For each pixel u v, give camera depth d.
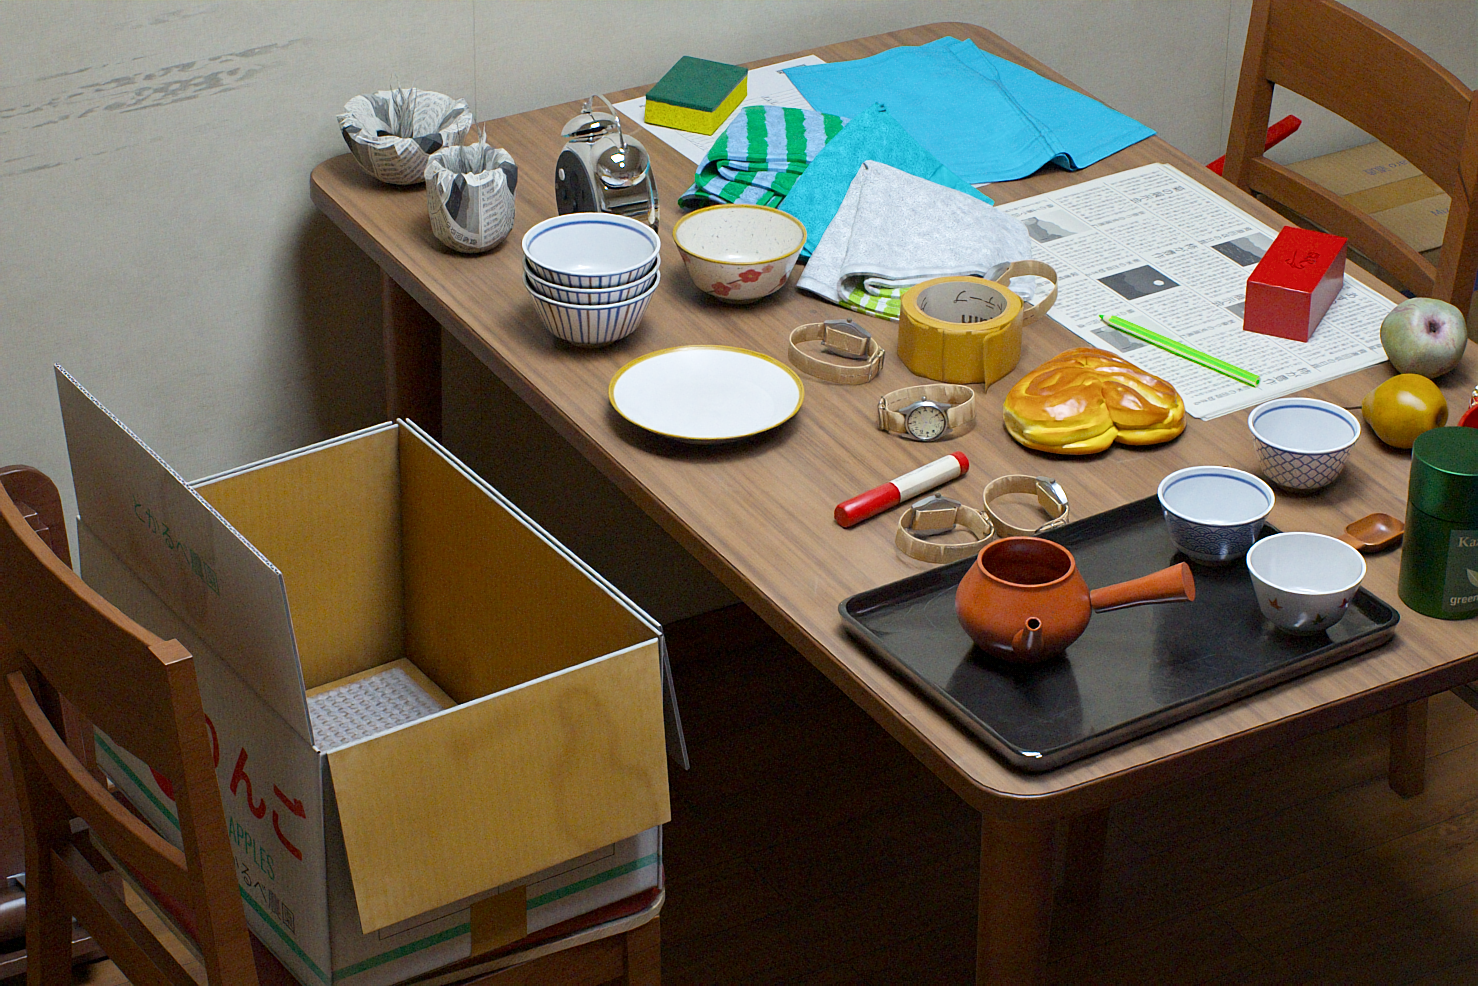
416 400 3.819
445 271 3.574
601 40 3.917
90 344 3.773
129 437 3.054
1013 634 2.969
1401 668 3.016
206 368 3.853
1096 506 3.224
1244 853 4.042
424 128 3.748
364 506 3.408
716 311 3.512
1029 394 3.299
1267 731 2.950
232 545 2.937
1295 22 4.007
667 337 3.469
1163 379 3.340
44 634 3.028
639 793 3.119
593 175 3.488
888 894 3.975
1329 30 3.968
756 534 3.179
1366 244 3.986
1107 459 3.291
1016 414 3.293
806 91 3.919
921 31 4.058
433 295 3.537
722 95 3.839
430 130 3.744
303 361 3.907
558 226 3.466
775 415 3.324
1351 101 3.969
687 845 4.045
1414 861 4.031
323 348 3.912
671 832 4.065
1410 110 3.879
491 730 3.027
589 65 3.923
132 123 3.689
